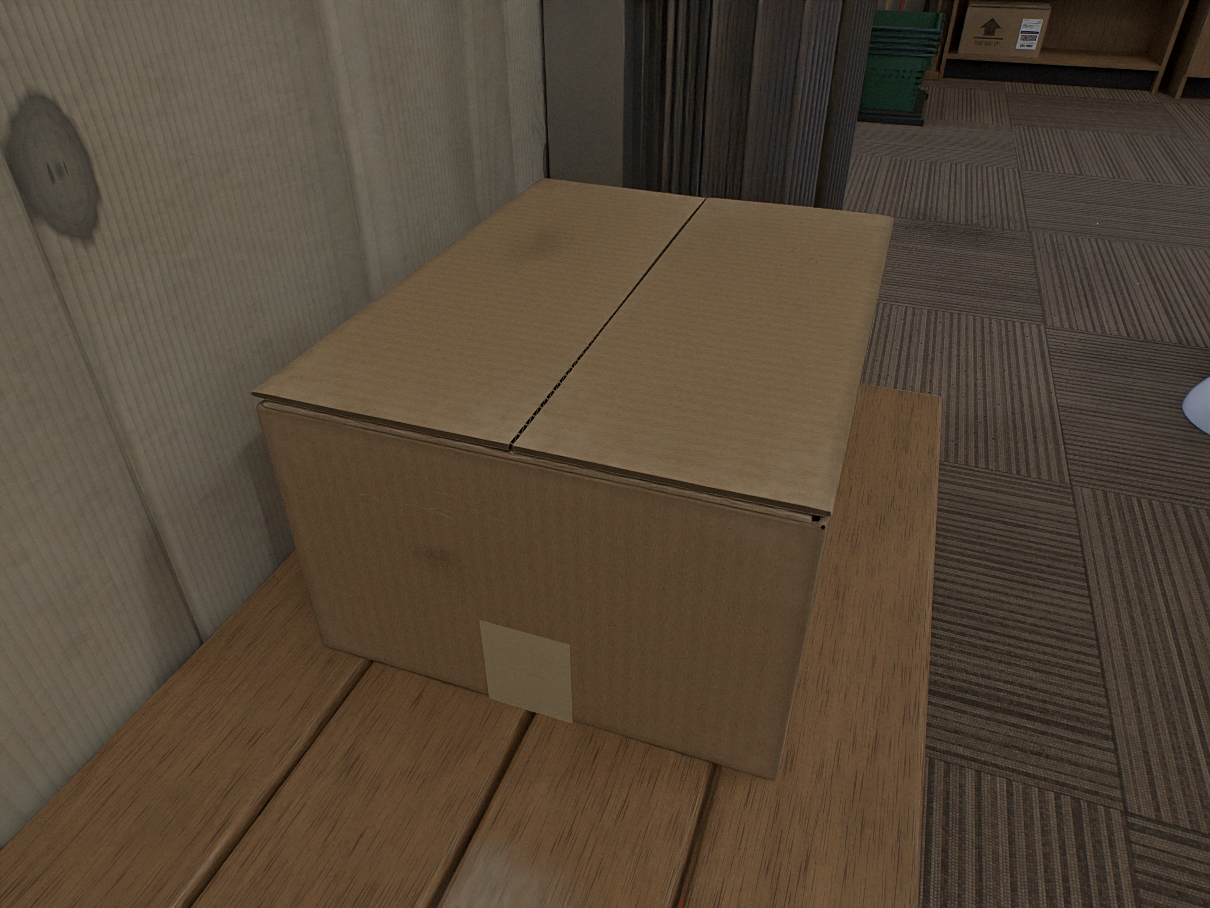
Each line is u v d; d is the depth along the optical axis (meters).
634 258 0.509
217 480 0.485
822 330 0.429
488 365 0.400
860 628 0.488
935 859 0.836
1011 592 1.142
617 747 0.423
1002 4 3.699
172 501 0.456
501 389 0.382
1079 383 1.602
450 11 0.623
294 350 0.528
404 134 0.597
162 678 0.474
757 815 0.392
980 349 1.715
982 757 0.931
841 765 0.414
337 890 0.364
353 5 0.519
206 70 0.422
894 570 0.528
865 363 1.668
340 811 0.394
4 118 0.334
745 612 0.350
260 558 0.536
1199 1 3.465
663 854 0.377
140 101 0.390
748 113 0.787
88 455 0.400
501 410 0.367
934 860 0.835
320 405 0.371
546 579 0.380
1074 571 1.176
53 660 0.403
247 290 0.479
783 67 0.912
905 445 0.642
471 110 0.682
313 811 0.394
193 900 0.368
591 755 0.419
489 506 0.367
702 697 0.388
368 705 0.444
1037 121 3.235
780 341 0.420
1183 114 3.322
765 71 0.802
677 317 0.442
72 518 0.398
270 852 0.378
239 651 0.475
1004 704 0.990
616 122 0.792
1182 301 1.902
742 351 0.411
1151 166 2.751
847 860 0.374
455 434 0.353
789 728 0.432
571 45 0.767
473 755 0.419
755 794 0.401
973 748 0.941
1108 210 2.402
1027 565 1.186
